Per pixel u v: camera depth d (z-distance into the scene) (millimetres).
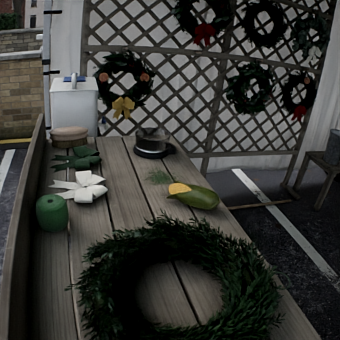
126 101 1640
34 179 718
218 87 1889
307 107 2070
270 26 1857
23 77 2613
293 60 2054
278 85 2151
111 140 1087
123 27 1492
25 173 628
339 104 2446
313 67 1988
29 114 2846
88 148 957
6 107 2716
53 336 399
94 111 1170
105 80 1549
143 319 396
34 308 440
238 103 1936
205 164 2212
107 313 396
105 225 668
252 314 433
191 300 508
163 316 470
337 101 2414
